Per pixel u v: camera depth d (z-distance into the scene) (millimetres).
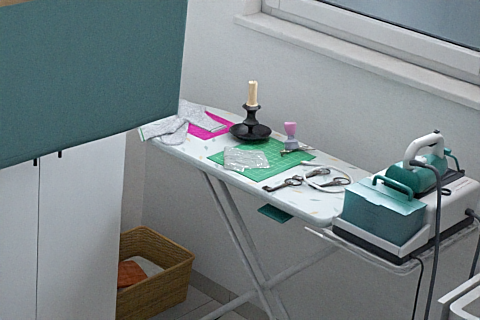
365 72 3386
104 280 3485
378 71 3318
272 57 3663
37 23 1473
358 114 3446
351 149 3501
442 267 3343
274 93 3695
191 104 3673
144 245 4291
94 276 3442
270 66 3680
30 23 1464
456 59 3215
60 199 3206
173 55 1711
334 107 3513
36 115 1530
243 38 3743
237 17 3709
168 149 3420
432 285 2948
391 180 2910
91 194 3300
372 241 2885
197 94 3984
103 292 3502
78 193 3255
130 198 4314
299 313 3856
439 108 3214
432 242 2935
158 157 4236
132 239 4259
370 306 3599
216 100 3916
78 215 3288
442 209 2909
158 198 4295
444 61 3248
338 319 3721
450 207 2942
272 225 3853
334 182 3227
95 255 3411
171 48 1701
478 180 3173
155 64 1684
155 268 4156
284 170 3300
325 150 3585
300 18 3653
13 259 3145
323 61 3502
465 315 2581
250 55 3737
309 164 3359
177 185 4190
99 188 3318
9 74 1465
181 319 4035
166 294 4046
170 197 4239
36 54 1491
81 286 3411
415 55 3345
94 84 1595
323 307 3761
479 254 3231
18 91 1488
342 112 3493
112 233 3436
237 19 3709
